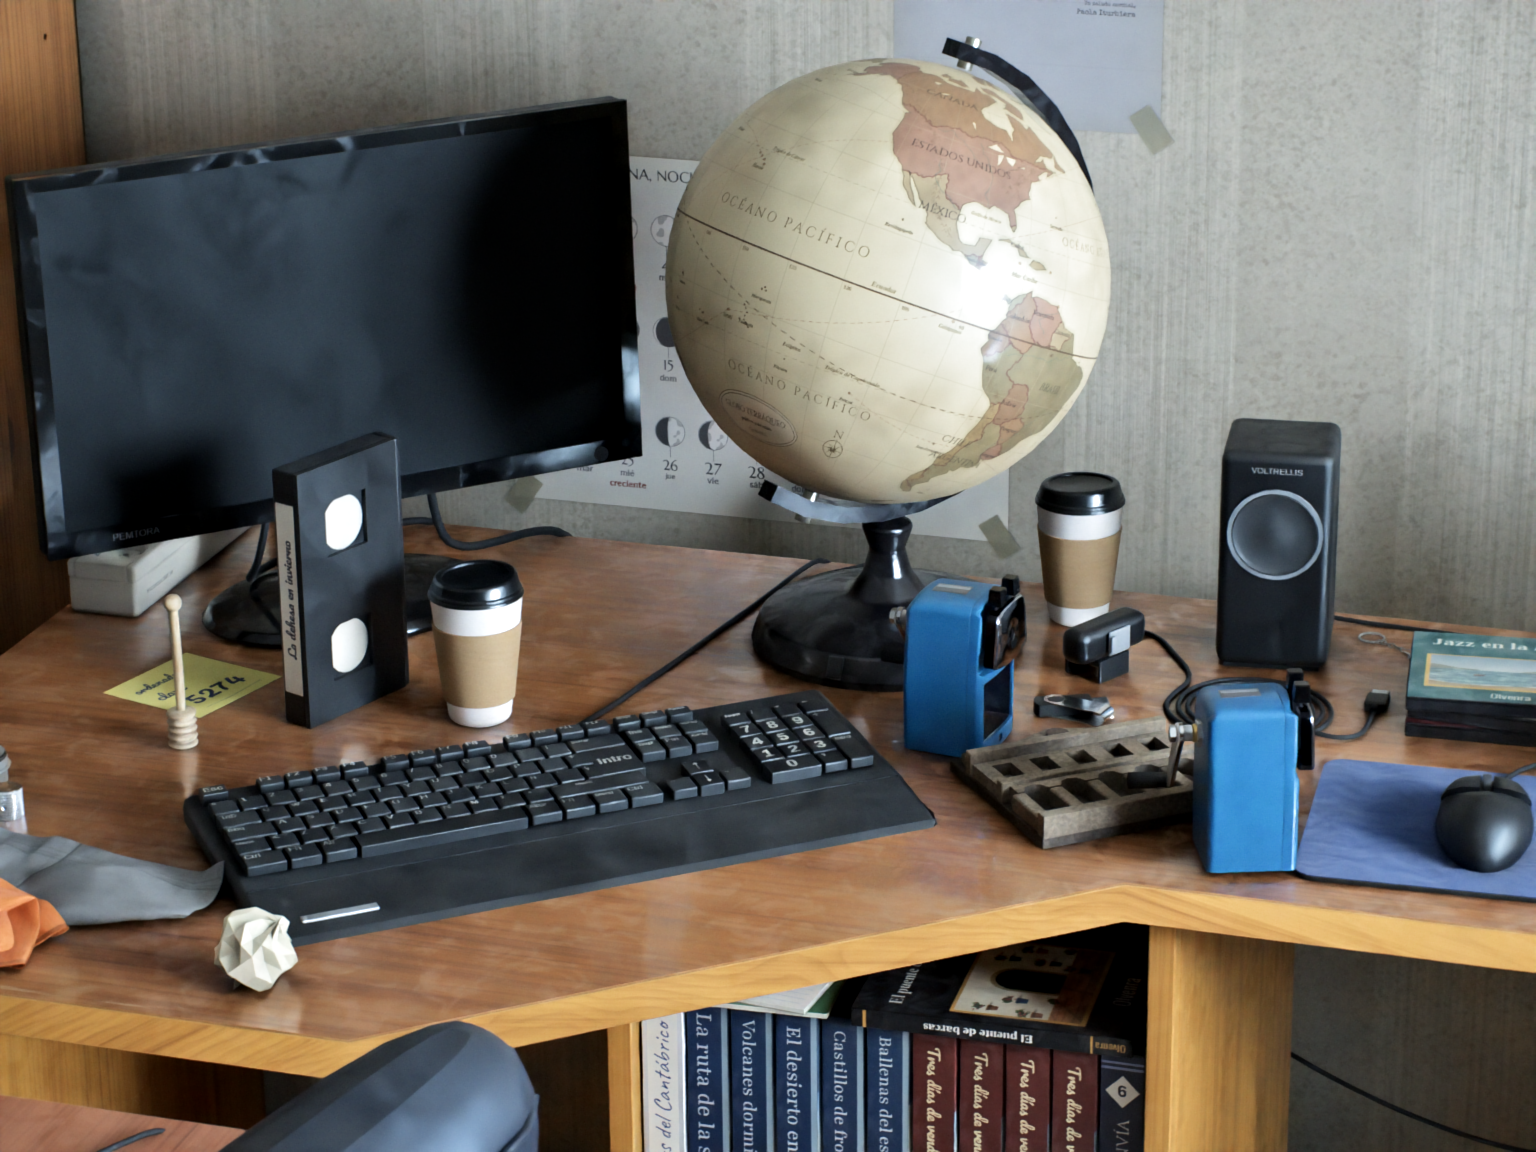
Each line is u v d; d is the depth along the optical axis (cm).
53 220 272.8
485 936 241.4
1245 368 301.6
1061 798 255.5
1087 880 248.3
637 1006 236.1
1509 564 300.7
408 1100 158.7
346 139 281.2
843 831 254.4
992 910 244.5
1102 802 253.7
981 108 268.0
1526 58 287.1
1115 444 306.9
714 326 267.8
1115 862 250.8
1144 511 308.1
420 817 252.1
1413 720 269.6
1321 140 293.7
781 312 263.6
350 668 274.9
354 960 238.5
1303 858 250.2
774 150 266.3
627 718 265.6
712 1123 267.5
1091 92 297.6
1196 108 295.7
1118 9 294.7
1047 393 269.3
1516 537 299.8
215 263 279.3
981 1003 260.0
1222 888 247.0
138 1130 212.7
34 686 280.1
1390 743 268.5
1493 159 290.4
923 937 243.0
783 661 280.7
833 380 264.0
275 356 283.4
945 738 266.3
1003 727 268.6
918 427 265.8
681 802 256.4
